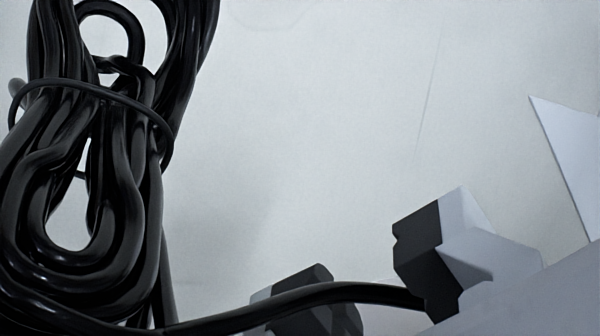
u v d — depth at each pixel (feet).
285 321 0.518
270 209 1.235
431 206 0.527
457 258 0.461
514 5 1.203
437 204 0.525
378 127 1.222
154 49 1.216
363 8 1.207
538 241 1.236
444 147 1.224
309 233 1.238
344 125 1.223
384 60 1.213
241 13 1.210
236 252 1.242
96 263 0.461
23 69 1.221
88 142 1.230
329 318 0.528
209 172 1.231
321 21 1.209
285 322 0.518
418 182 1.229
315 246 1.240
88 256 0.460
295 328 0.518
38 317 0.419
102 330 0.422
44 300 0.422
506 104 1.217
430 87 1.216
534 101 1.212
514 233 1.235
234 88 1.220
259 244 1.241
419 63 1.213
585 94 1.214
